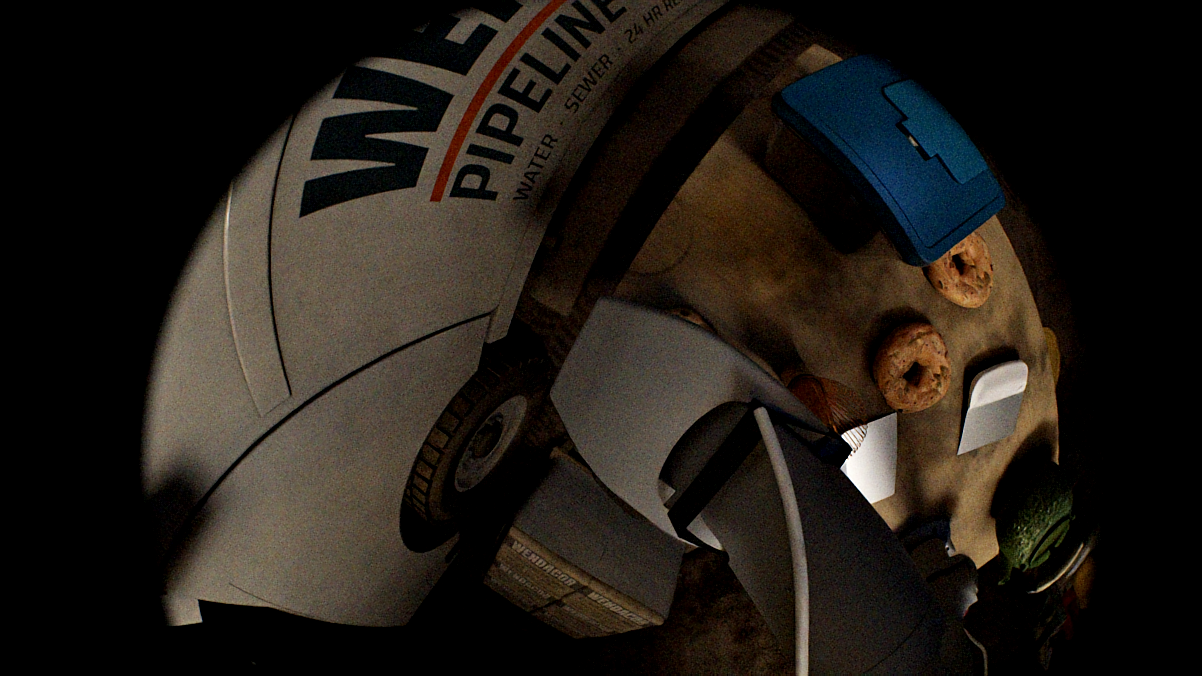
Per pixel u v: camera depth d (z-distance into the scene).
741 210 0.162
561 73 0.115
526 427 1.330
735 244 0.183
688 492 0.112
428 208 0.196
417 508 0.779
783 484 0.079
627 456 0.122
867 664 0.053
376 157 0.084
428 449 0.674
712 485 0.102
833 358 0.209
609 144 0.361
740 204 0.158
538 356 0.951
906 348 0.150
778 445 0.082
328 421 0.258
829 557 0.073
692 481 0.115
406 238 0.204
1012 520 0.127
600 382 0.120
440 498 0.810
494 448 1.208
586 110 0.210
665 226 0.190
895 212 0.056
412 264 0.243
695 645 1.435
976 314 0.104
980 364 0.126
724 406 0.106
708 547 0.129
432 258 0.266
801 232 0.155
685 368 0.100
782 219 0.154
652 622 1.166
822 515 0.079
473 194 0.233
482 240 0.322
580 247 0.544
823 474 0.087
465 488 1.055
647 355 0.105
